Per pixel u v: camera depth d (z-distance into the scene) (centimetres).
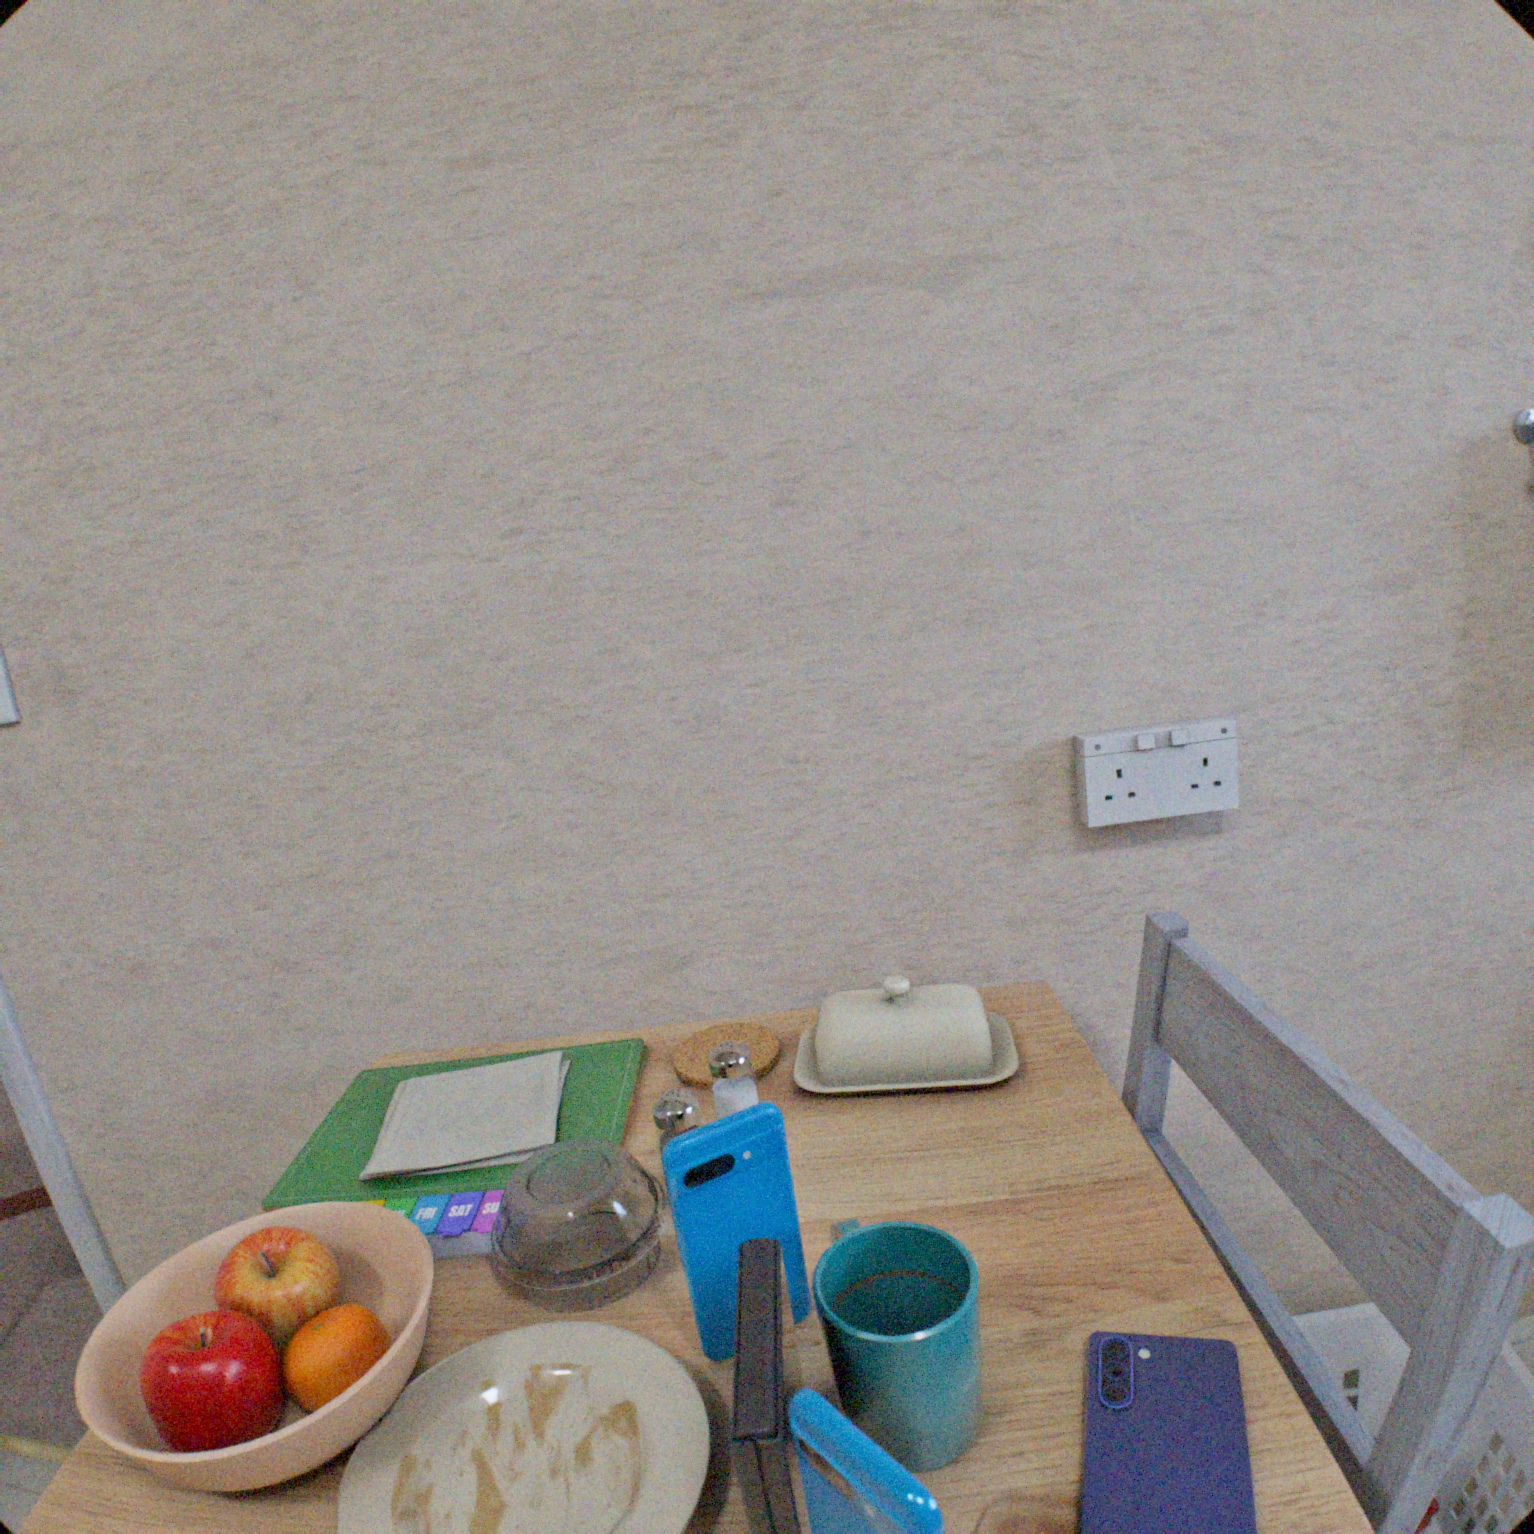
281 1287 49.9
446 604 86.3
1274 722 86.8
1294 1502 36.2
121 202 78.2
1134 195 76.5
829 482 83.0
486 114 76.3
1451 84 72.3
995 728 87.6
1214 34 72.8
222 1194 102.6
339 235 78.9
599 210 78.1
